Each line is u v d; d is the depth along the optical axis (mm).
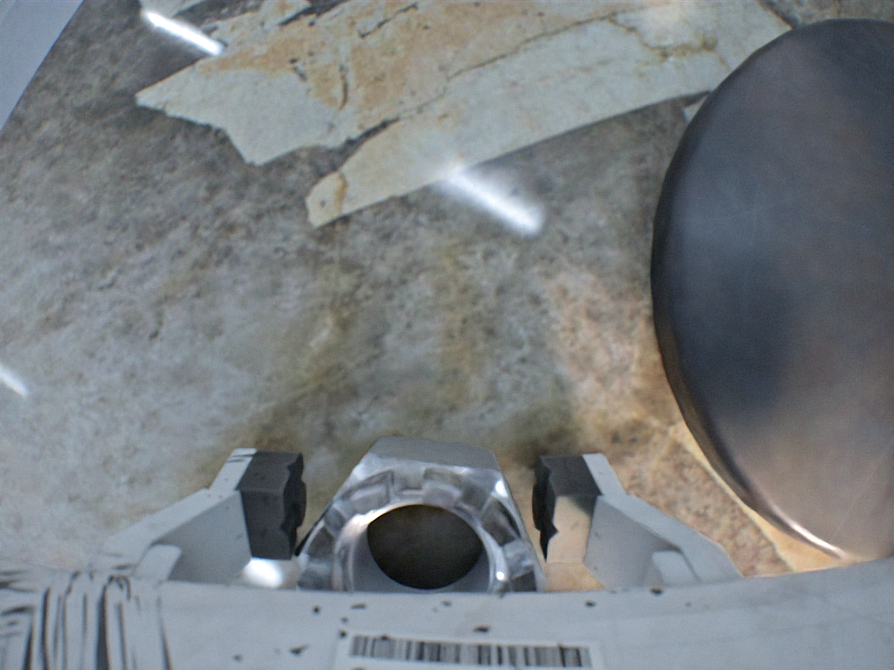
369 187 122
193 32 124
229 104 123
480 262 121
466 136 122
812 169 102
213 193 123
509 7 122
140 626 52
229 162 123
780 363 103
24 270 124
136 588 58
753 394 104
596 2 122
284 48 123
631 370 119
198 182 123
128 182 124
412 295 121
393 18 123
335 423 121
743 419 105
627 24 122
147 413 122
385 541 120
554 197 121
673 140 120
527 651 52
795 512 104
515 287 120
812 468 103
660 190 120
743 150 106
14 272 124
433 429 120
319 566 96
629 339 119
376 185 122
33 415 123
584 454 119
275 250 122
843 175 101
